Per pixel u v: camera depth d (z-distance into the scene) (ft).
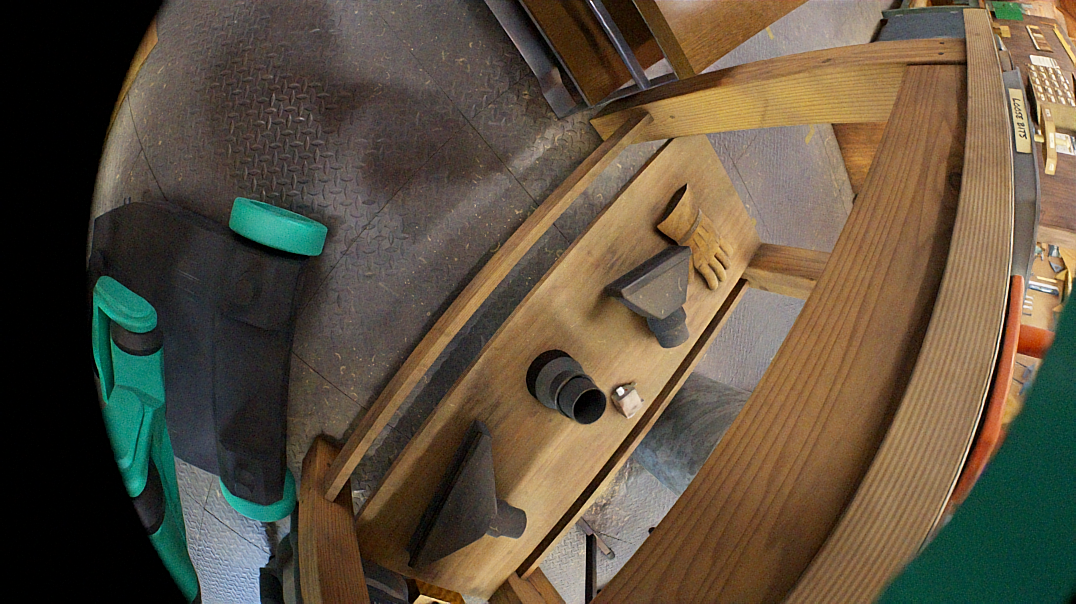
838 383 0.631
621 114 2.663
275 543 1.785
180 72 0.952
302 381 2.030
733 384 4.819
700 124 2.267
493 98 2.568
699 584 0.515
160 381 0.668
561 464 2.436
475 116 2.521
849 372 0.631
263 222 1.337
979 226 0.505
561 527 2.631
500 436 2.145
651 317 2.465
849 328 0.688
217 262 1.236
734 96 1.923
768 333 5.100
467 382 1.984
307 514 1.400
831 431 0.581
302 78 1.706
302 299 1.994
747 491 0.595
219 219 1.514
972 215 0.527
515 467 2.232
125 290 0.615
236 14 1.159
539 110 2.797
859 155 5.492
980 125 0.620
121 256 0.655
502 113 2.633
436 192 2.467
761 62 1.880
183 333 1.092
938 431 0.379
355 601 1.040
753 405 0.706
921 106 0.954
